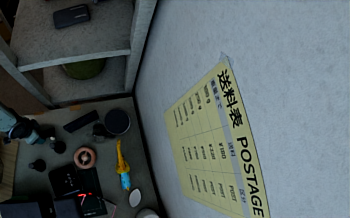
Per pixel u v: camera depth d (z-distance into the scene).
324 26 0.096
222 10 0.196
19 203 0.460
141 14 0.381
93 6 0.519
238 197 0.223
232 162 0.228
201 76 0.271
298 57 0.123
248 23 0.165
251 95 0.182
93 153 0.702
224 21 0.198
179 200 0.485
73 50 0.463
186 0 0.268
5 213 0.426
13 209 0.444
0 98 1.332
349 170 0.089
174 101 0.393
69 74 0.741
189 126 0.339
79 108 0.755
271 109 0.159
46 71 0.743
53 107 0.760
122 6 0.548
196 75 0.285
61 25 0.460
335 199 0.098
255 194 0.191
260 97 0.170
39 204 0.488
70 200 0.413
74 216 0.403
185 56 0.308
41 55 0.433
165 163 0.554
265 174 0.175
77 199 0.433
